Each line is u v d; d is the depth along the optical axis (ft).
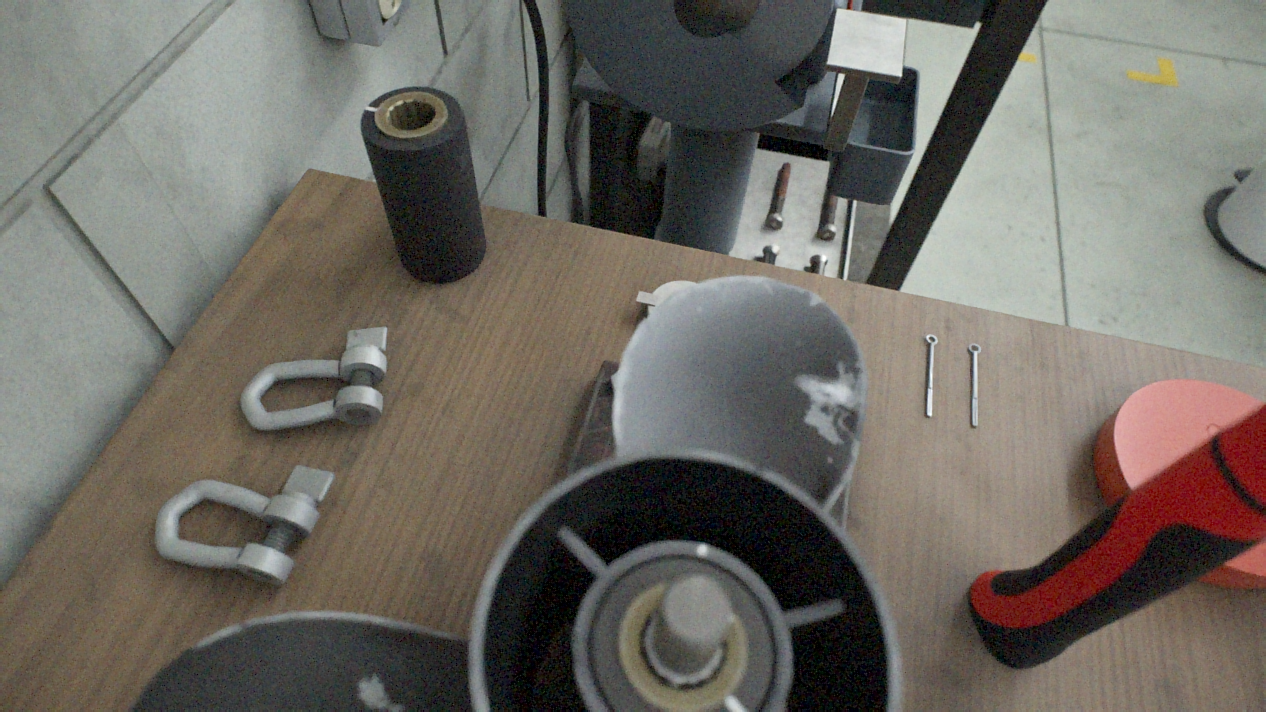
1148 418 1.313
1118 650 1.173
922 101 6.646
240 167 1.587
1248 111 6.683
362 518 1.262
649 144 5.105
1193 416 1.318
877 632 0.735
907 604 1.205
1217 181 6.159
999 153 6.284
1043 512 1.300
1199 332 5.279
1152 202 6.001
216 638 0.885
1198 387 1.352
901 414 1.402
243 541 1.235
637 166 5.412
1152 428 1.302
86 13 1.163
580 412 1.387
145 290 1.408
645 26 1.620
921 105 6.614
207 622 1.161
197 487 1.249
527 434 1.359
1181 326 5.305
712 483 0.844
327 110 1.849
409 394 1.399
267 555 1.150
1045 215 5.888
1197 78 6.937
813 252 2.952
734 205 2.709
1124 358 1.487
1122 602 0.900
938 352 1.484
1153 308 5.390
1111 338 1.514
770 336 1.089
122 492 1.277
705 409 1.009
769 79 1.645
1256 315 5.378
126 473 1.297
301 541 1.237
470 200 1.428
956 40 7.179
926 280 5.483
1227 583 1.203
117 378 1.388
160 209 1.399
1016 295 5.425
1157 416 1.316
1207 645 1.181
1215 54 7.157
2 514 1.217
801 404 1.078
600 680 0.719
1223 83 6.904
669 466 0.833
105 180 1.266
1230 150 6.380
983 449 1.365
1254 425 0.703
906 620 1.191
